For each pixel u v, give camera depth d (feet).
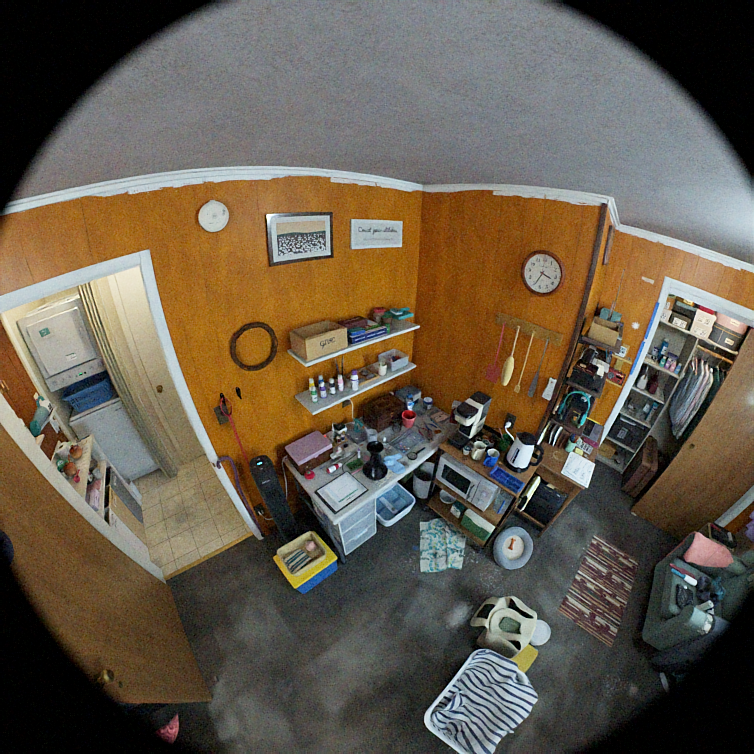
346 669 3.624
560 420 4.926
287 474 5.900
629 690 2.423
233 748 1.993
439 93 1.201
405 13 0.528
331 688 3.263
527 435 4.855
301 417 5.551
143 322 5.525
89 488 4.103
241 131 1.633
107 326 4.681
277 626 4.239
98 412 5.383
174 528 5.793
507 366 5.083
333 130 1.930
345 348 4.747
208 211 2.712
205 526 6.072
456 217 4.853
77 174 1.251
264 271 3.793
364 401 6.754
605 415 6.406
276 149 2.309
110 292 4.585
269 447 5.248
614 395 6.055
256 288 3.825
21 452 1.794
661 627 2.719
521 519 6.684
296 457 5.032
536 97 1.015
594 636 3.626
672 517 5.165
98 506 3.834
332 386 5.146
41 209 1.326
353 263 4.864
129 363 5.581
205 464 7.981
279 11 0.472
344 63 0.886
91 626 1.592
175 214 2.524
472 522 5.945
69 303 4.041
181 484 7.123
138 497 6.195
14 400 2.759
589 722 2.183
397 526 6.697
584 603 4.352
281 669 3.459
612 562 5.079
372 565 5.730
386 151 2.669
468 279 5.253
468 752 1.956
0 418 1.613
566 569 5.228
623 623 3.663
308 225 3.872
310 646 3.968
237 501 5.093
